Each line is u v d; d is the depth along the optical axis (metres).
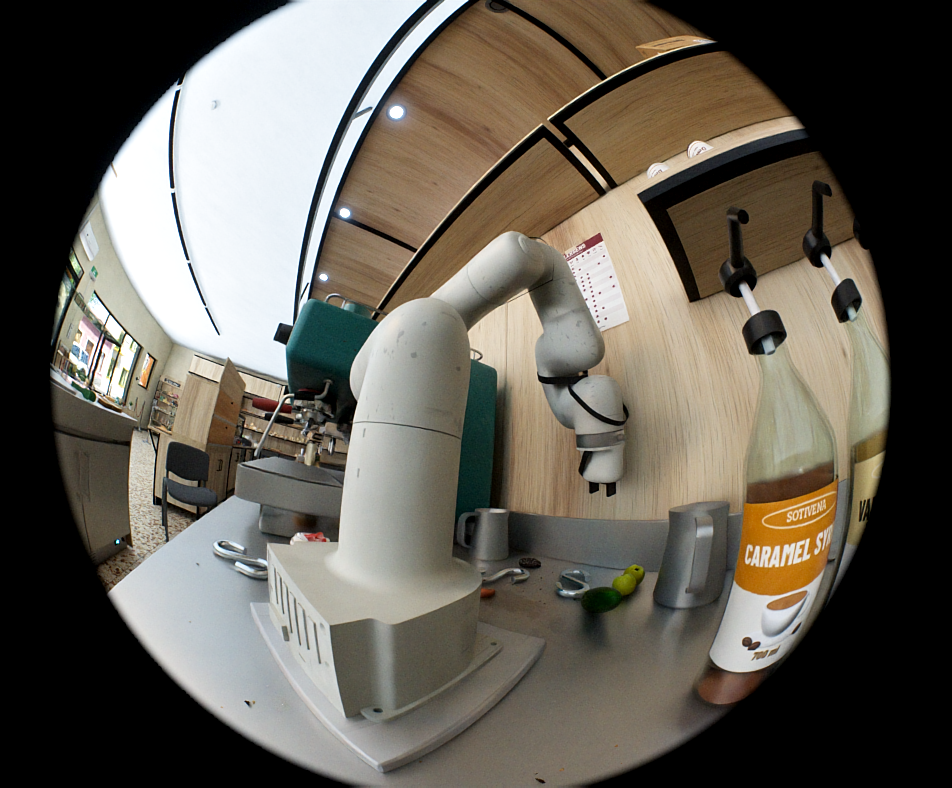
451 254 0.892
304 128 1.065
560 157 0.492
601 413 0.332
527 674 0.103
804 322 0.146
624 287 0.484
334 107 0.965
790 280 0.164
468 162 0.930
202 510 1.407
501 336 0.808
